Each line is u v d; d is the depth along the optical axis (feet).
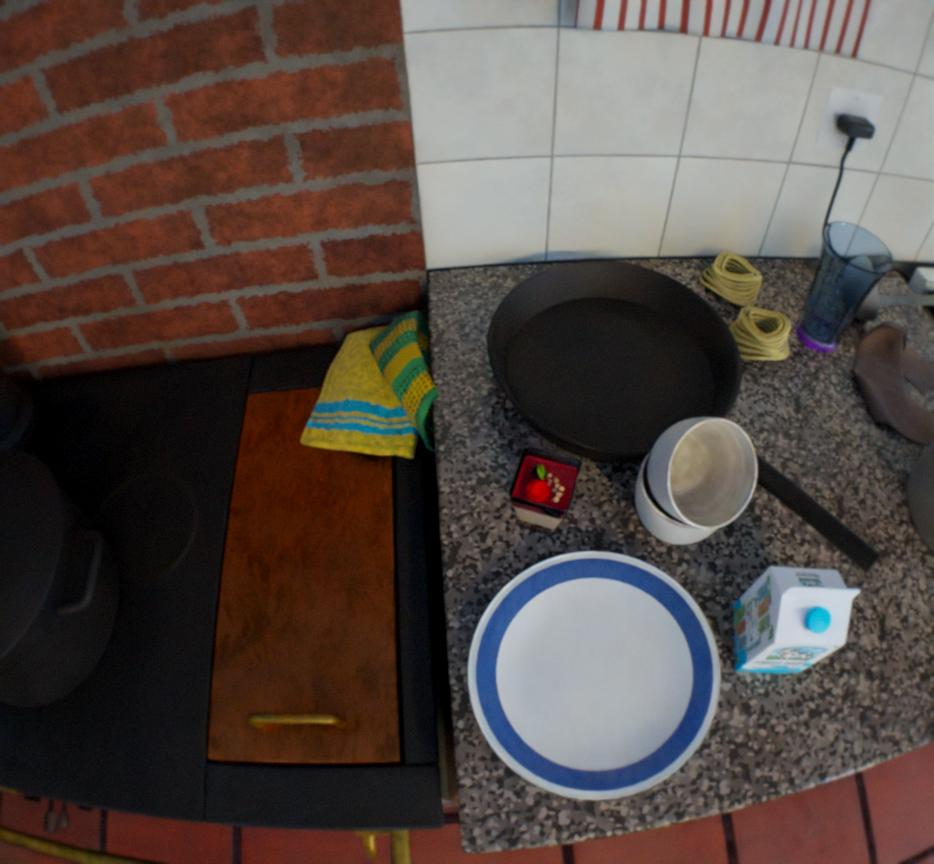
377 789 1.550
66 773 1.517
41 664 1.499
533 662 1.489
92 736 1.603
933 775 3.413
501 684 1.444
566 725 1.388
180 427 2.338
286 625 1.850
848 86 1.758
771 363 2.087
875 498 1.734
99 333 2.424
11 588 1.424
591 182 2.139
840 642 1.219
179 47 1.506
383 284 2.397
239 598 1.905
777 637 1.240
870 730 1.310
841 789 3.509
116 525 2.074
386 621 1.855
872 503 1.725
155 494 2.153
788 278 2.371
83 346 2.473
